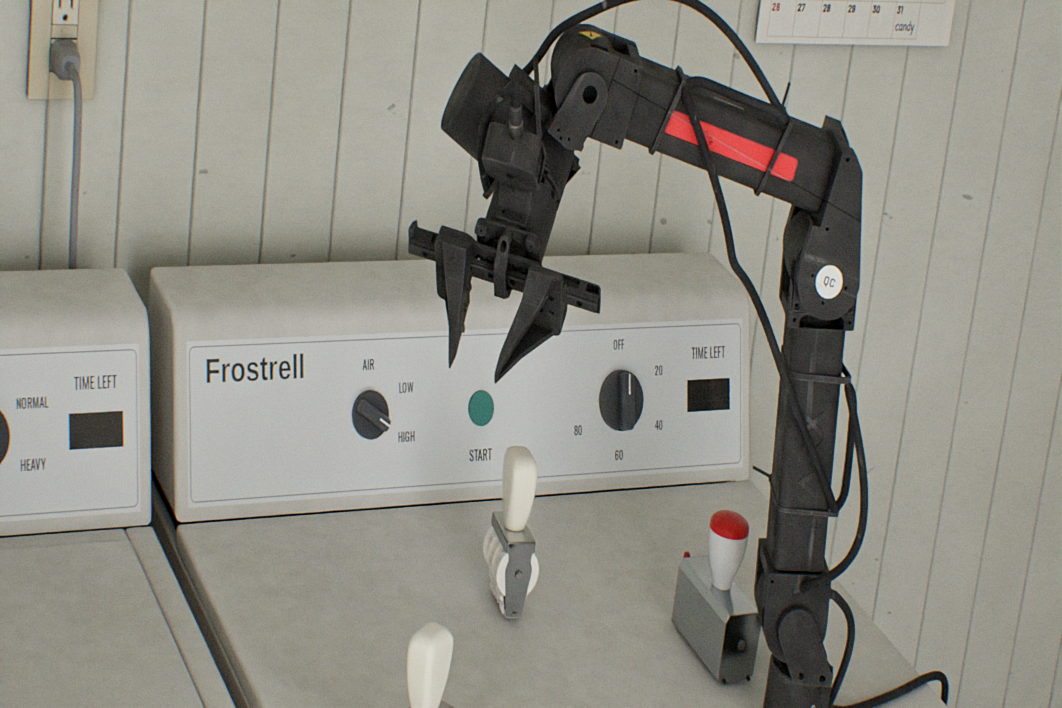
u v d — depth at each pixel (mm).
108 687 2072
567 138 1986
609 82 1982
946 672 3193
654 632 2323
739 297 2631
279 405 2394
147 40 2447
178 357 2347
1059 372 3118
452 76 2609
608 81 1981
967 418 3074
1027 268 3041
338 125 2568
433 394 2467
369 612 2267
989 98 2933
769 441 2947
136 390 2328
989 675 3228
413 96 2596
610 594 2372
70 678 2074
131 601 2197
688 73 2737
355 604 2275
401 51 2573
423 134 2615
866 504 2039
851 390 2068
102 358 2312
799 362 2069
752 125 2005
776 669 2170
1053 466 3163
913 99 2884
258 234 2566
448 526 2435
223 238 2550
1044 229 3034
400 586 2318
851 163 2002
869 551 3071
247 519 2381
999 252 3013
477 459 2492
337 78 2551
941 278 2986
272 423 2391
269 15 2496
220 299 2385
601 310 2551
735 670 2258
